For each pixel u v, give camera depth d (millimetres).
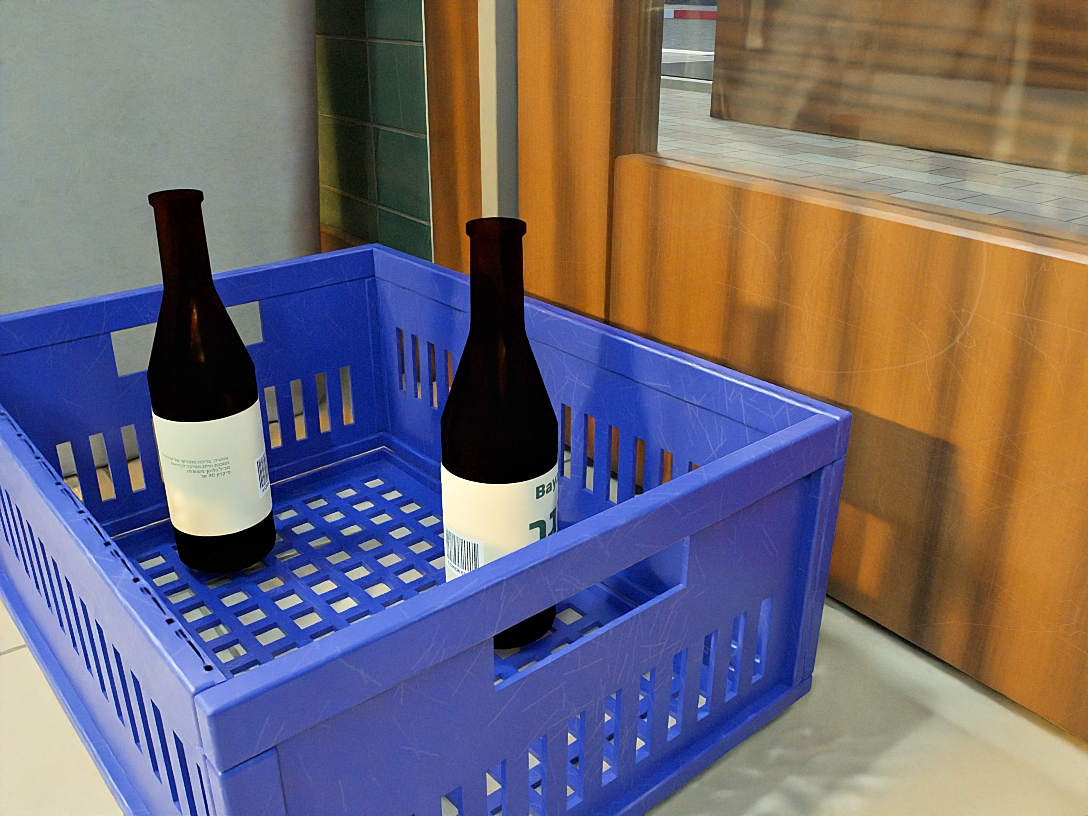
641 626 382
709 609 412
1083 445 426
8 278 649
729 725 453
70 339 573
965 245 449
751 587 430
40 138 629
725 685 443
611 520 341
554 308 562
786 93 2489
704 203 578
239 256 743
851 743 474
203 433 546
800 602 458
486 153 726
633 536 347
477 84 734
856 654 538
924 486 500
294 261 656
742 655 445
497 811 434
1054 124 1963
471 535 492
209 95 684
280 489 697
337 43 903
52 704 497
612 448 713
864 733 481
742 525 408
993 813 432
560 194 689
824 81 2387
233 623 557
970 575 490
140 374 609
